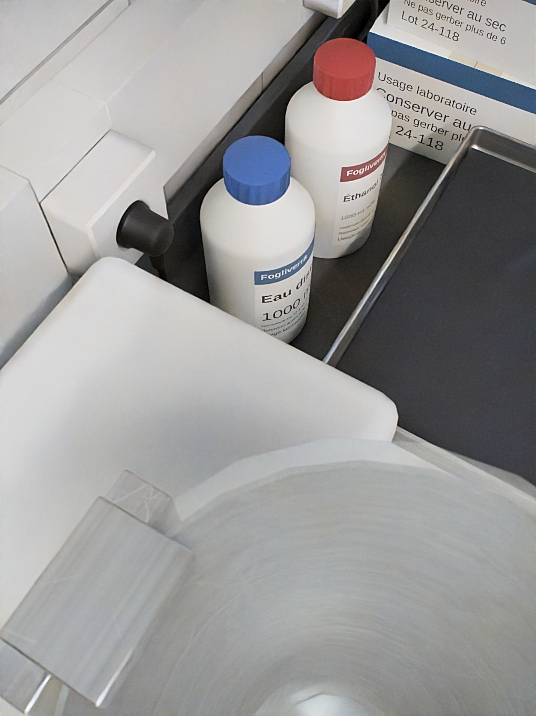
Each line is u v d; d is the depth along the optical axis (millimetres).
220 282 656
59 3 503
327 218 740
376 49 786
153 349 369
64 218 503
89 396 357
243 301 663
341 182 692
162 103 584
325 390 358
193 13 565
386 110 675
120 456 342
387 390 590
